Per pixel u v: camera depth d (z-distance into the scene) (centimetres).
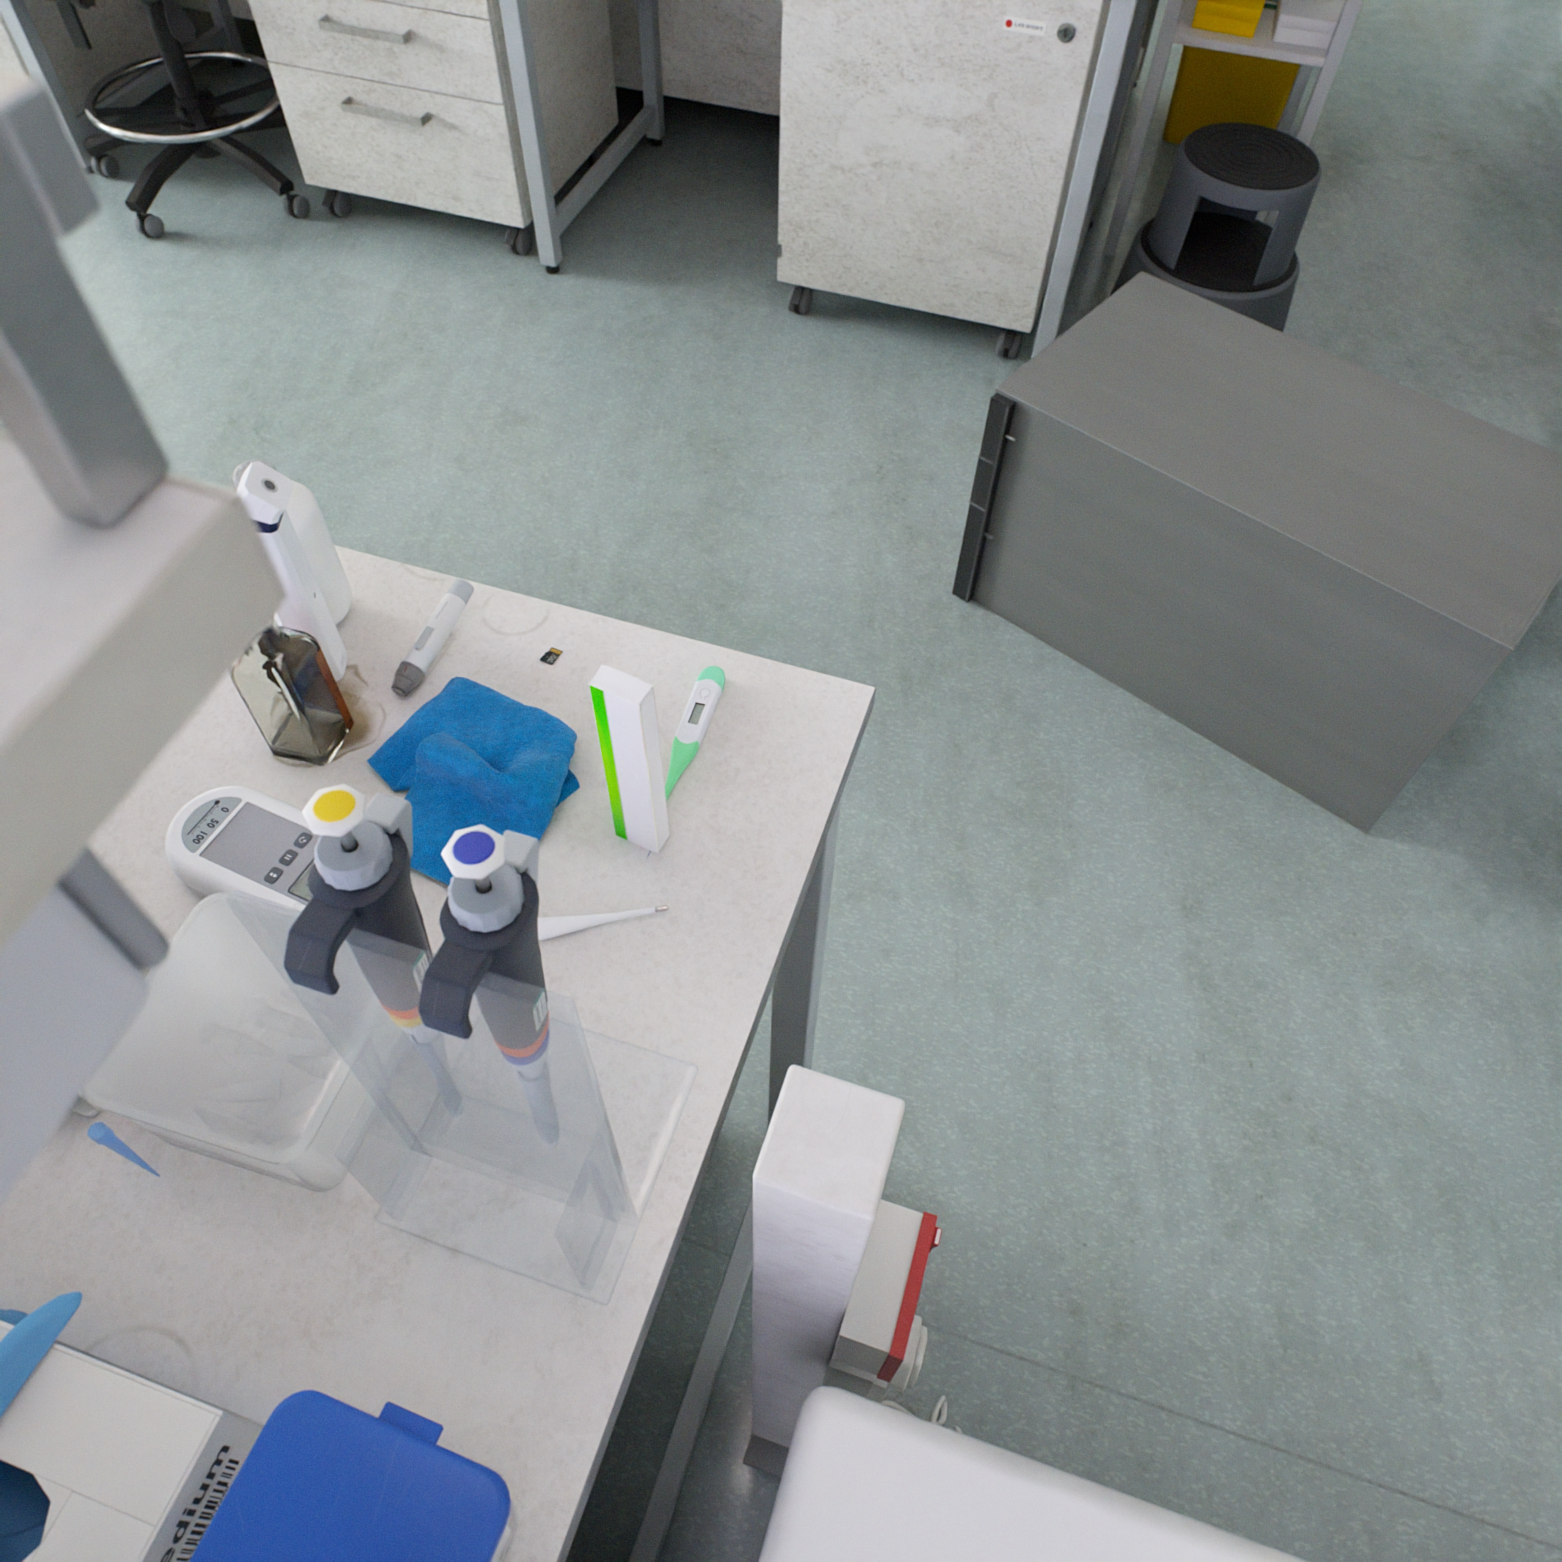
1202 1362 138.1
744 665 82.9
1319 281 280.2
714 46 289.5
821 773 77.4
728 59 290.9
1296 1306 142.1
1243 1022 164.3
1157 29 364.7
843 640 205.9
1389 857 181.7
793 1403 103.8
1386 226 296.5
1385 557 158.2
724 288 271.4
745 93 296.1
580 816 74.8
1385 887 178.4
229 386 244.3
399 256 275.7
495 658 82.7
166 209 285.3
